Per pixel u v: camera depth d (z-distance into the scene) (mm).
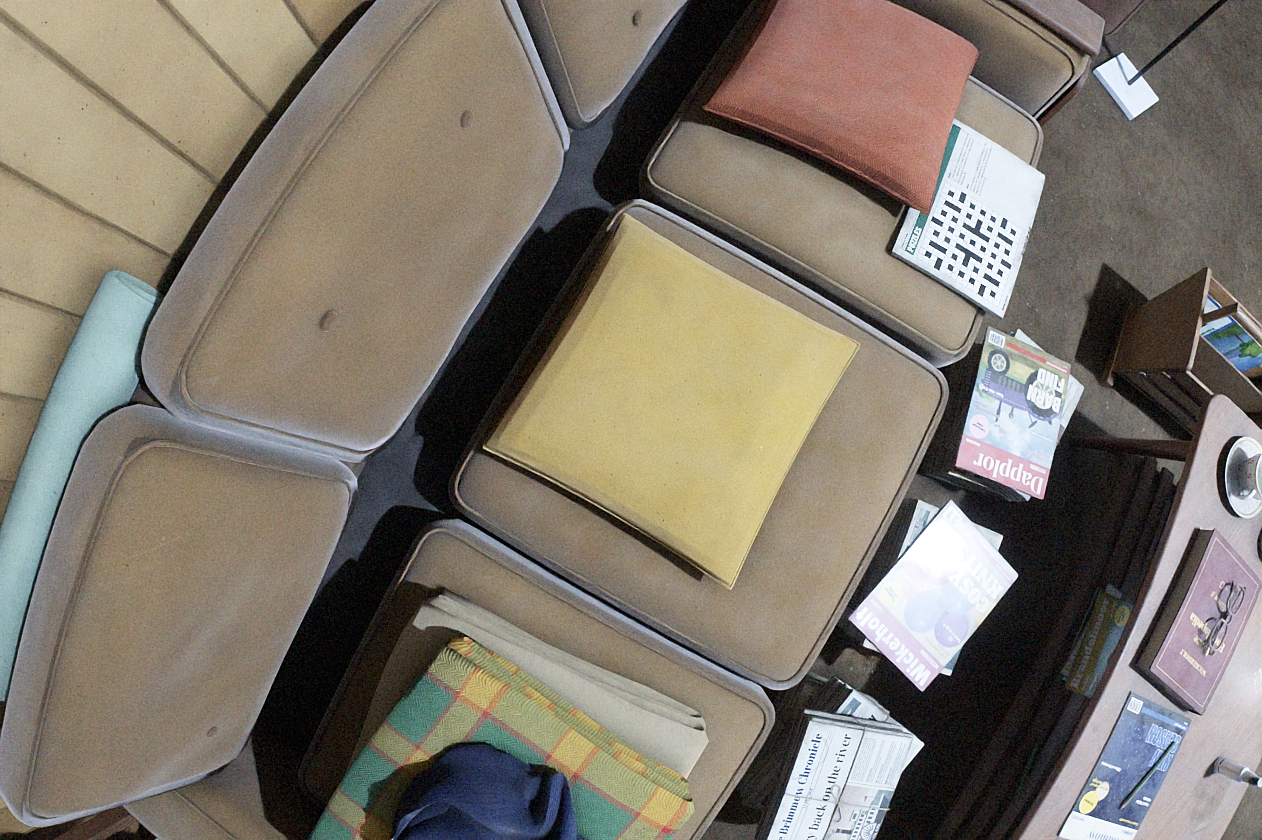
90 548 427
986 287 841
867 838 881
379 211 532
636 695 752
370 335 612
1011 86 891
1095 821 716
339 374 601
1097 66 1358
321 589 937
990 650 1189
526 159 685
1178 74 1362
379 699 697
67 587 411
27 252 385
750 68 797
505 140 634
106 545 435
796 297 861
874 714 979
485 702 623
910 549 1005
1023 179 861
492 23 528
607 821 605
